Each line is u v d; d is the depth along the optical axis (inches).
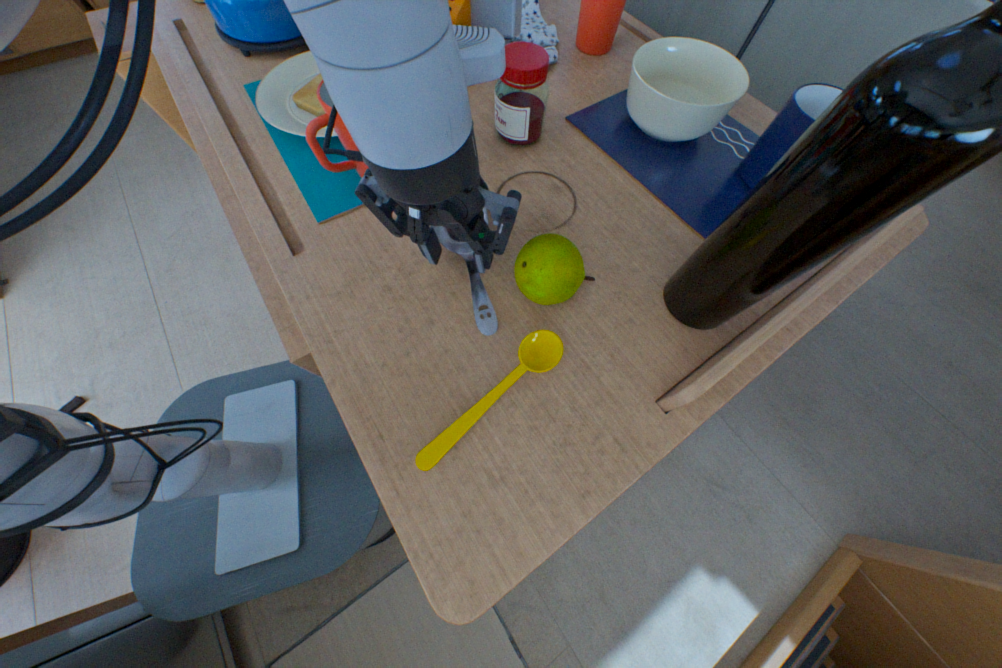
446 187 8.20
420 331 12.74
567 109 18.64
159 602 23.03
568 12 23.04
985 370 45.35
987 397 43.75
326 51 5.44
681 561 34.96
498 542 10.00
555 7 23.26
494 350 12.53
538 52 14.43
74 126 4.60
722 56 16.47
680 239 15.07
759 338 11.32
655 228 15.29
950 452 40.63
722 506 37.26
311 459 27.12
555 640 31.94
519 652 31.49
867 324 47.67
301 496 26.00
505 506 10.40
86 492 11.18
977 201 58.93
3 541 32.05
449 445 10.85
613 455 11.14
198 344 42.84
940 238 54.96
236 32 18.55
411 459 10.86
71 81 63.45
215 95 18.87
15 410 8.16
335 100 6.43
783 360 44.88
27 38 60.99
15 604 31.60
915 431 41.55
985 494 38.79
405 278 13.70
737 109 19.20
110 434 9.73
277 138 16.57
